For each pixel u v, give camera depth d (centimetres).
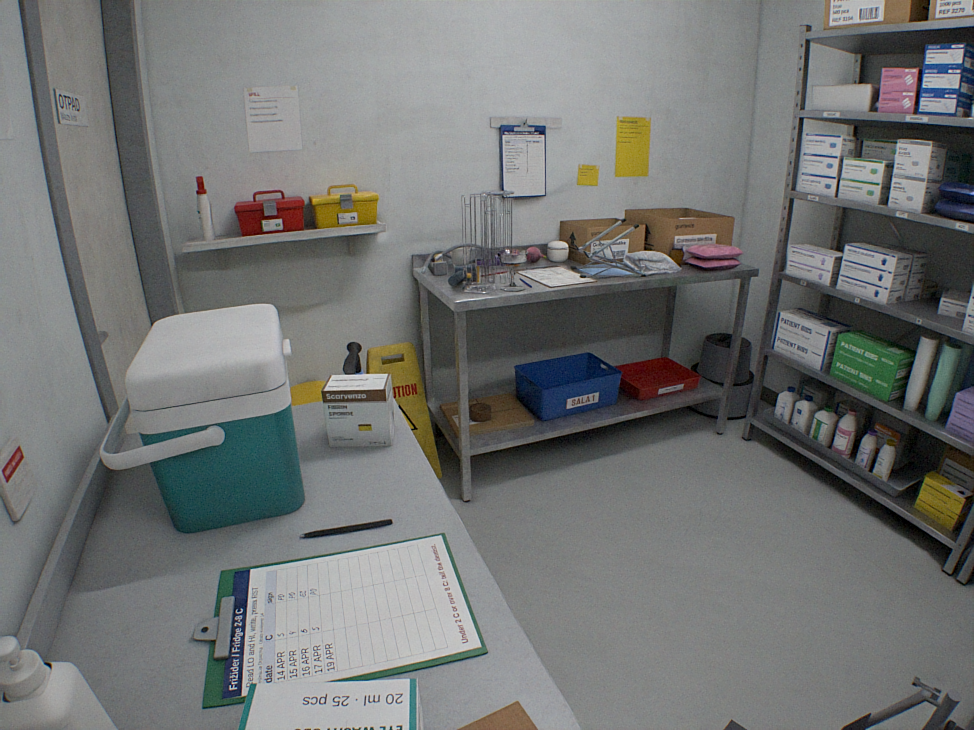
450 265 246.4
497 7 215.7
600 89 247.0
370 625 63.4
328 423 100.6
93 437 96.1
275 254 220.8
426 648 60.4
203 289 214.4
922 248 211.1
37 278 79.4
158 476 73.9
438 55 215.0
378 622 63.9
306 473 94.5
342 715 41.2
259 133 200.8
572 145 252.6
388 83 212.2
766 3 257.0
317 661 58.2
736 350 261.5
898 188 178.8
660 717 137.9
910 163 172.2
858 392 208.3
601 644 162.7
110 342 139.4
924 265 195.1
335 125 210.9
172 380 69.2
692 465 255.1
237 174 203.6
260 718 40.4
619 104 253.5
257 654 58.6
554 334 288.3
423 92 218.7
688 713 138.3
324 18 193.5
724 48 262.8
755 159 291.0
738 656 154.9
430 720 52.2
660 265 234.3
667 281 225.5
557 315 284.6
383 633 62.3
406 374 237.2
